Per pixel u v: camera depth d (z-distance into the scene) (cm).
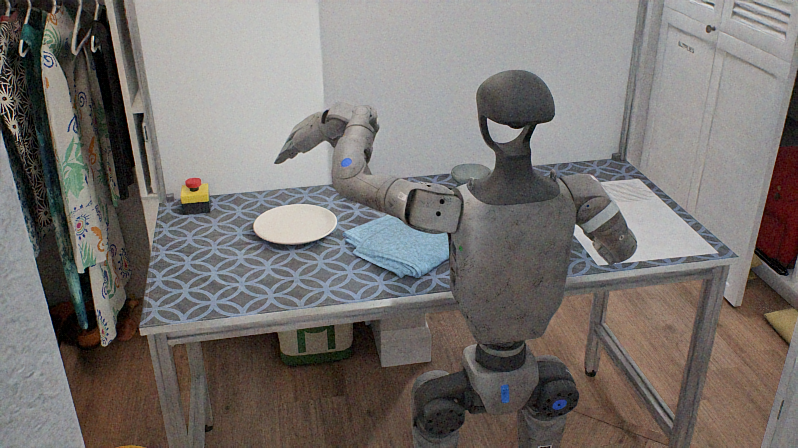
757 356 271.6
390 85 205.7
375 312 167.9
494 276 131.8
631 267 175.2
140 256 299.7
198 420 213.4
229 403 252.1
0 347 68.3
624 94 220.9
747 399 251.9
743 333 283.5
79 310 244.8
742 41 276.1
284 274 173.7
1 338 68.1
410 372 265.3
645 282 178.1
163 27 187.4
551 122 220.3
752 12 271.0
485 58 207.5
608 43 212.6
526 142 131.2
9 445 71.6
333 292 167.1
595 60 214.2
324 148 210.2
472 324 137.1
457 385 148.7
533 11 204.1
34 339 71.1
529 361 147.5
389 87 205.9
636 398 252.7
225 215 199.4
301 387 258.8
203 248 184.4
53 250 292.0
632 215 197.6
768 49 262.2
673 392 255.1
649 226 192.3
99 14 256.4
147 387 259.4
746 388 256.6
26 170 230.0
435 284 169.6
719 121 295.8
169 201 206.2
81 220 234.3
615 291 308.8
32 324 70.5
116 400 253.8
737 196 288.8
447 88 209.3
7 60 215.0
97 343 278.6
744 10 274.9
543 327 140.3
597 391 255.9
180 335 160.8
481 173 194.6
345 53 199.3
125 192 239.1
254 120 202.6
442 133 215.1
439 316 294.5
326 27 195.2
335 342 264.5
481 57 207.1
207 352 276.0
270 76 198.1
